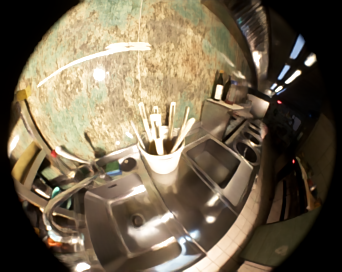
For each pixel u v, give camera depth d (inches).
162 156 10.24
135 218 14.35
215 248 12.15
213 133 26.27
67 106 5.40
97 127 11.48
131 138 17.89
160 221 13.99
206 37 9.81
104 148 14.55
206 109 25.19
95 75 6.53
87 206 7.13
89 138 11.16
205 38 10.02
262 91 88.66
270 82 46.73
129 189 17.54
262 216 15.61
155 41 7.76
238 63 22.45
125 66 8.69
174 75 14.61
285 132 48.64
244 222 18.70
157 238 10.10
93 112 9.65
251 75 42.21
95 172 10.91
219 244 13.45
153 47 8.55
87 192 9.12
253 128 39.23
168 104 18.55
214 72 19.50
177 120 23.41
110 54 5.81
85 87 6.45
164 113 19.46
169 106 19.05
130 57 8.05
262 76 40.10
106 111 11.27
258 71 31.99
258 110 52.05
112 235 6.91
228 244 11.75
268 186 29.97
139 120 16.66
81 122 8.71
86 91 6.94
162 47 9.20
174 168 15.33
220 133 23.70
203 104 25.93
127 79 10.38
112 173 13.91
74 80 4.32
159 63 11.36
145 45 7.63
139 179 17.09
